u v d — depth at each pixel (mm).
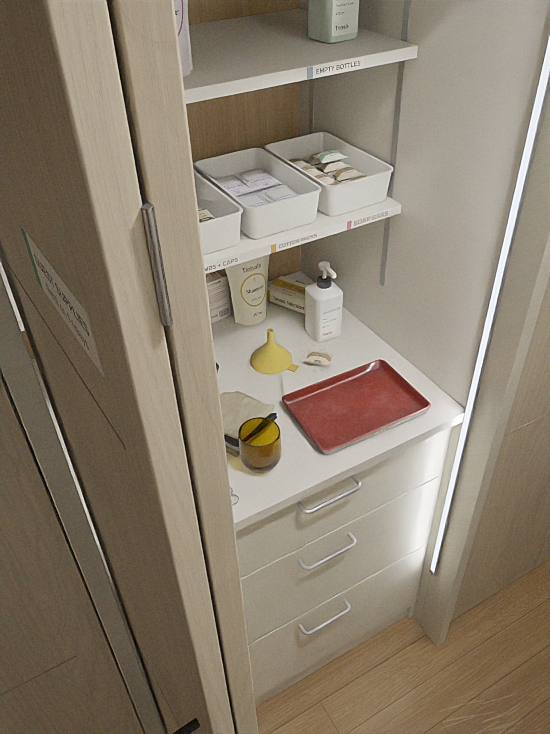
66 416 649
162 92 244
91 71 228
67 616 951
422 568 1725
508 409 1229
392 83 1175
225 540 430
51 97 243
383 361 1407
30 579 867
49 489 751
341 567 1462
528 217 1001
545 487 1648
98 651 1041
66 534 892
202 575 440
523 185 978
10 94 304
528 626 1848
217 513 409
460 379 1300
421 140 1160
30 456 752
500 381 1190
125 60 233
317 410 1318
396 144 1222
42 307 493
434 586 1696
